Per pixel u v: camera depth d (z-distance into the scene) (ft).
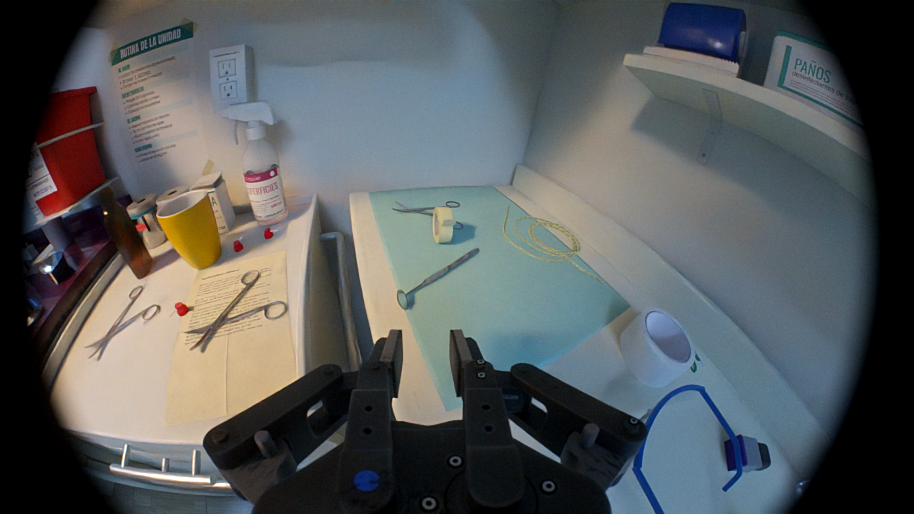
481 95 1.559
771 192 0.436
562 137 1.625
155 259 0.710
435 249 1.165
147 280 0.595
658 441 0.436
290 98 1.054
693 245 0.867
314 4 0.764
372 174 1.611
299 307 0.713
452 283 0.989
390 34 1.065
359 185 1.616
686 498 0.244
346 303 1.054
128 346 0.340
